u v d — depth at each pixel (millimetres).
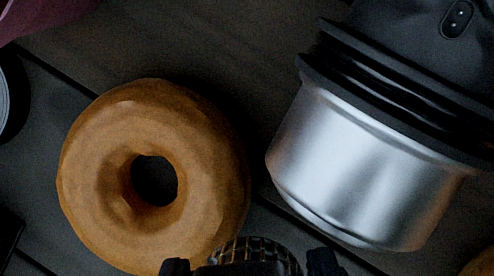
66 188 281
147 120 264
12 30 213
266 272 148
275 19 278
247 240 231
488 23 185
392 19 194
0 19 200
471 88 191
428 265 281
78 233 290
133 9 294
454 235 276
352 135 198
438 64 191
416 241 213
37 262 342
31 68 314
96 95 317
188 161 262
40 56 312
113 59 302
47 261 334
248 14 281
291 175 212
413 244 212
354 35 194
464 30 179
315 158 205
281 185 215
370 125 191
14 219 330
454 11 185
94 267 327
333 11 271
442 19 183
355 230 202
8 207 334
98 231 279
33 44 311
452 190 208
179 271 215
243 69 286
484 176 268
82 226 283
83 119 277
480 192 269
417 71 180
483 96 193
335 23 210
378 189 198
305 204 207
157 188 309
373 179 197
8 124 305
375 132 192
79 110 312
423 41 191
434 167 197
